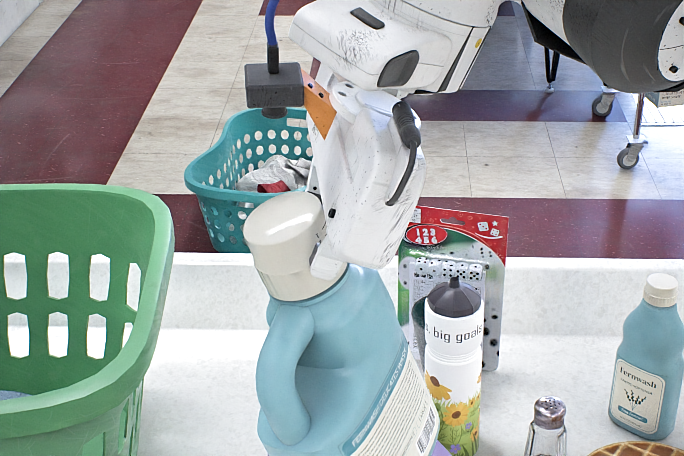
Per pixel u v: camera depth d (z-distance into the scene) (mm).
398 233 636
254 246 724
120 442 1234
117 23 5059
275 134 3941
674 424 1226
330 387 761
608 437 1235
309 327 742
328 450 740
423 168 630
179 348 1399
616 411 1235
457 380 1146
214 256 1445
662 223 3323
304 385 772
